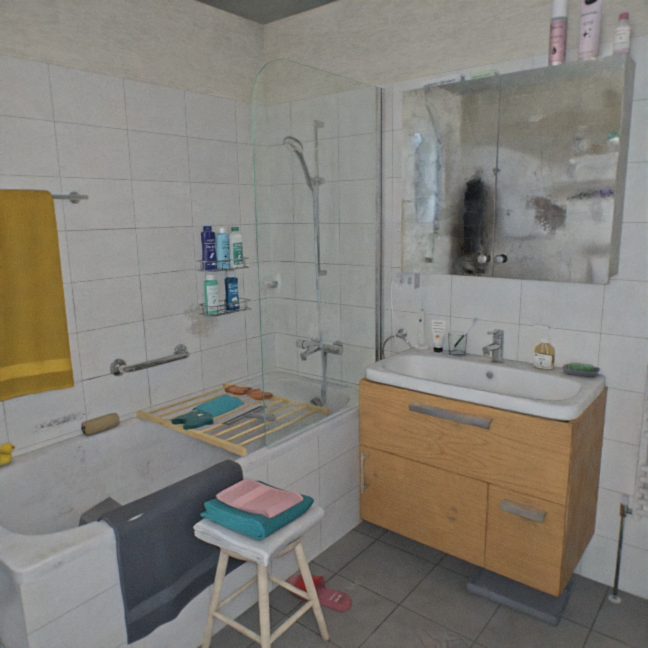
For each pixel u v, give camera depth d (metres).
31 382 1.954
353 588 2.140
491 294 2.232
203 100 2.515
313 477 2.266
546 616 1.931
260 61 2.762
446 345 2.400
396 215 2.449
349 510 2.508
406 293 2.484
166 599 1.687
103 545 1.535
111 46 2.150
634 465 1.997
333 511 2.408
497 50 2.061
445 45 2.183
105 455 2.247
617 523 2.069
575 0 1.872
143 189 2.326
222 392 2.728
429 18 2.206
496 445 1.823
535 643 1.849
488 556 1.911
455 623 1.947
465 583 2.157
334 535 2.435
